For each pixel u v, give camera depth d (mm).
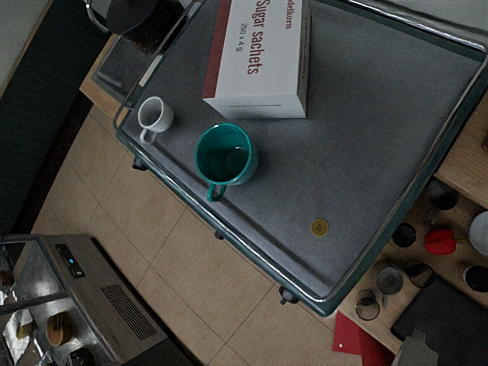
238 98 357
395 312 691
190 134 479
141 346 1635
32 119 2540
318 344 1567
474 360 599
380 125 359
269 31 347
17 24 2018
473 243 623
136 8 533
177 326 1966
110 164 2496
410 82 349
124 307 1866
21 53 2137
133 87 516
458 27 369
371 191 352
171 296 2024
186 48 519
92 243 2296
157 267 2111
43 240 1874
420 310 663
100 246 2401
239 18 370
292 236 385
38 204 2949
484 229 627
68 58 2494
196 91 489
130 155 2404
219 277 1895
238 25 369
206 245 1971
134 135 534
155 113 495
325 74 401
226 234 429
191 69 503
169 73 524
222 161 436
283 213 395
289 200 395
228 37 372
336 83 392
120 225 2331
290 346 1631
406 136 343
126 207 2331
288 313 1674
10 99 2271
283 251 386
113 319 1694
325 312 354
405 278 697
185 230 2058
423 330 652
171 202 2146
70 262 1892
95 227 2463
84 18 2384
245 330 1762
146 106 471
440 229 638
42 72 2367
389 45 367
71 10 2252
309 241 375
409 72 351
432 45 343
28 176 2840
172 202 2142
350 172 367
